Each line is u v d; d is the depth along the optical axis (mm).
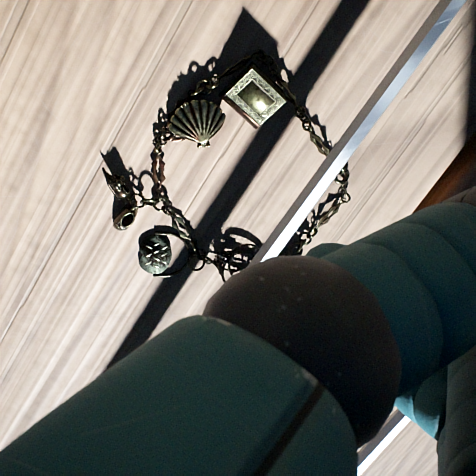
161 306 190
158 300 188
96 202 171
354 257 52
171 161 168
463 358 69
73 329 189
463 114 174
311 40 159
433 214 58
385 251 53
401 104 170
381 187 181
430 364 51
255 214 179
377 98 150
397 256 53
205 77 159
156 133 164
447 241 55
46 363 194
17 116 157
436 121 174
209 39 155
